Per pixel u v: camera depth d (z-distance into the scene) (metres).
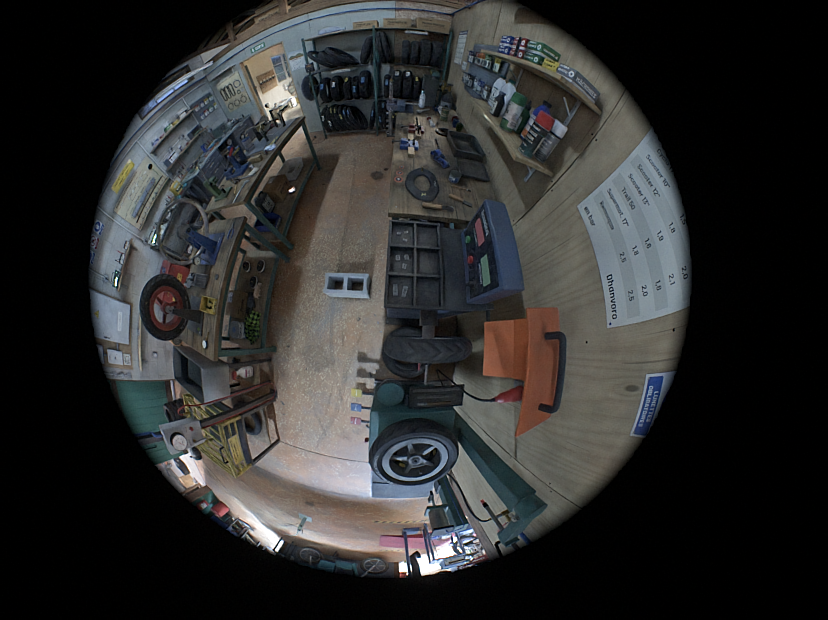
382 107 1.838
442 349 0.588
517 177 0.675
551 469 0.167
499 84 0.443
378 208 1.900
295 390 1.311
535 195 0.567
